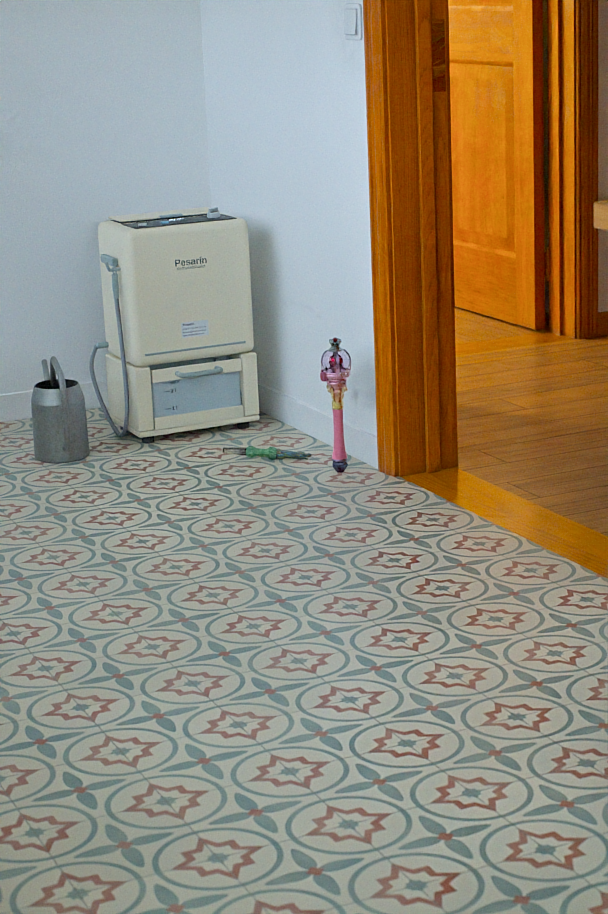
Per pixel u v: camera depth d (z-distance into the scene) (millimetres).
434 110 4064
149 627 3326
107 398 5056
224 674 3087
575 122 5527
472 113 5986
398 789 2626
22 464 4492
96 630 3322
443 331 4202
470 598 3405
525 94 5665
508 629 3238
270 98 4595
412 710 2903
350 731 2833
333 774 2684
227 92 4847
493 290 6026
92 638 3282
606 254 5683
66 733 2872
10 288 4878
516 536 3761
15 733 2881
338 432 4268
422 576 3540
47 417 4458
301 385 4686
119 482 4294
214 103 4942
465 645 3171
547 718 2850
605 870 2367
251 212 4819
